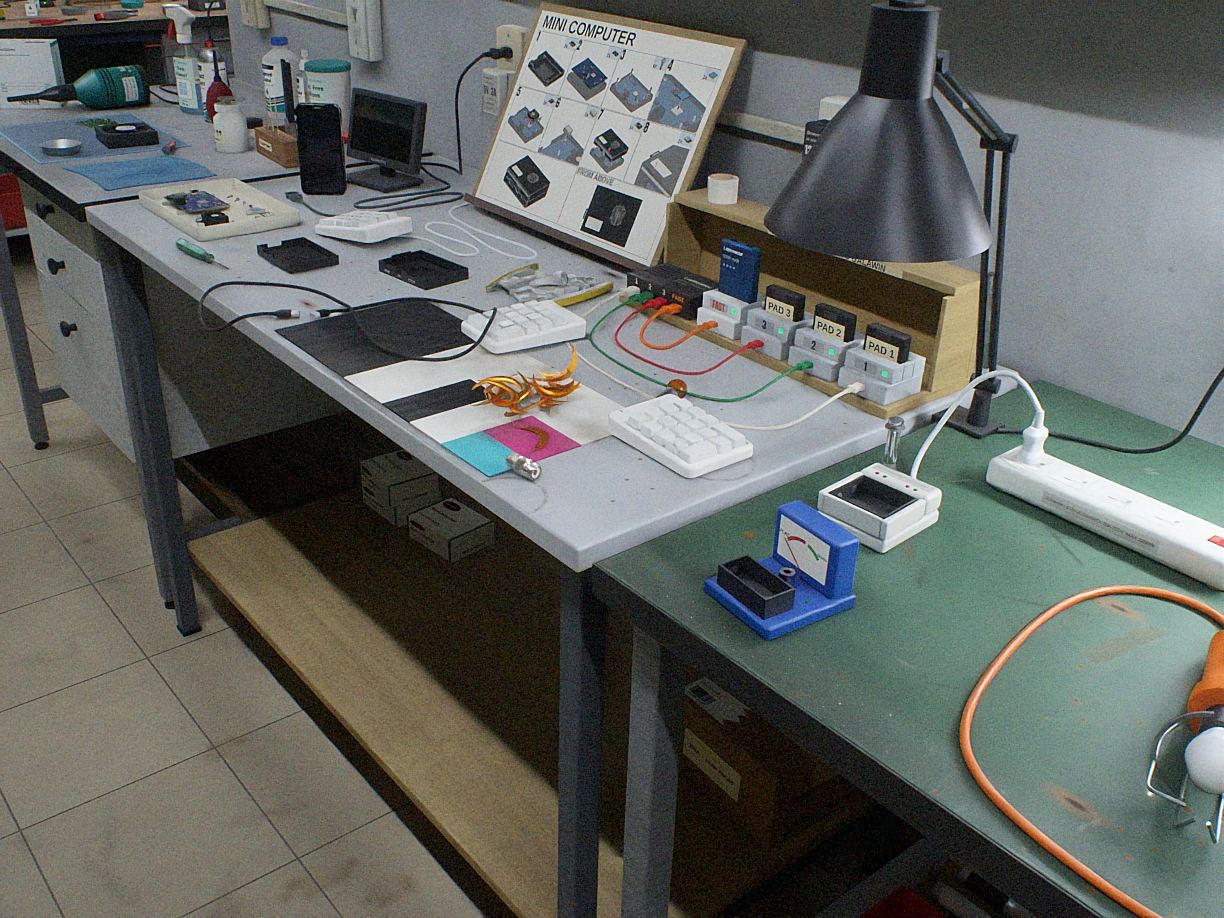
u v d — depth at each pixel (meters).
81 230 1.982
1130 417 1.254
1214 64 1.104
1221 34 1.092
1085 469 1.145
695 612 0.914
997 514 1.062
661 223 1.576
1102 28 1.177
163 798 1.823
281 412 2.292
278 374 2.257
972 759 0.765
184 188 1.888
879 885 1.503
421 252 1.643
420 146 1.935
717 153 1.642
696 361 1.357
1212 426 1.202
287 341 1.376
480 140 2.090
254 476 2.410
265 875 1.695
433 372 1.303
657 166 1.596
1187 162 1.148
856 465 1.139
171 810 1.802
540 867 1.488
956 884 1.500
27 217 2.245
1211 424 1.202
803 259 1.439
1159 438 1.211
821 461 1.168
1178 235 1.175
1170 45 1.130
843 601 0.914
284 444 2.540
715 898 1.452
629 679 1.827
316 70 2.248
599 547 1.006
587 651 1.087
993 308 1.122
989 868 0.718
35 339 3.433
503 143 1.834
